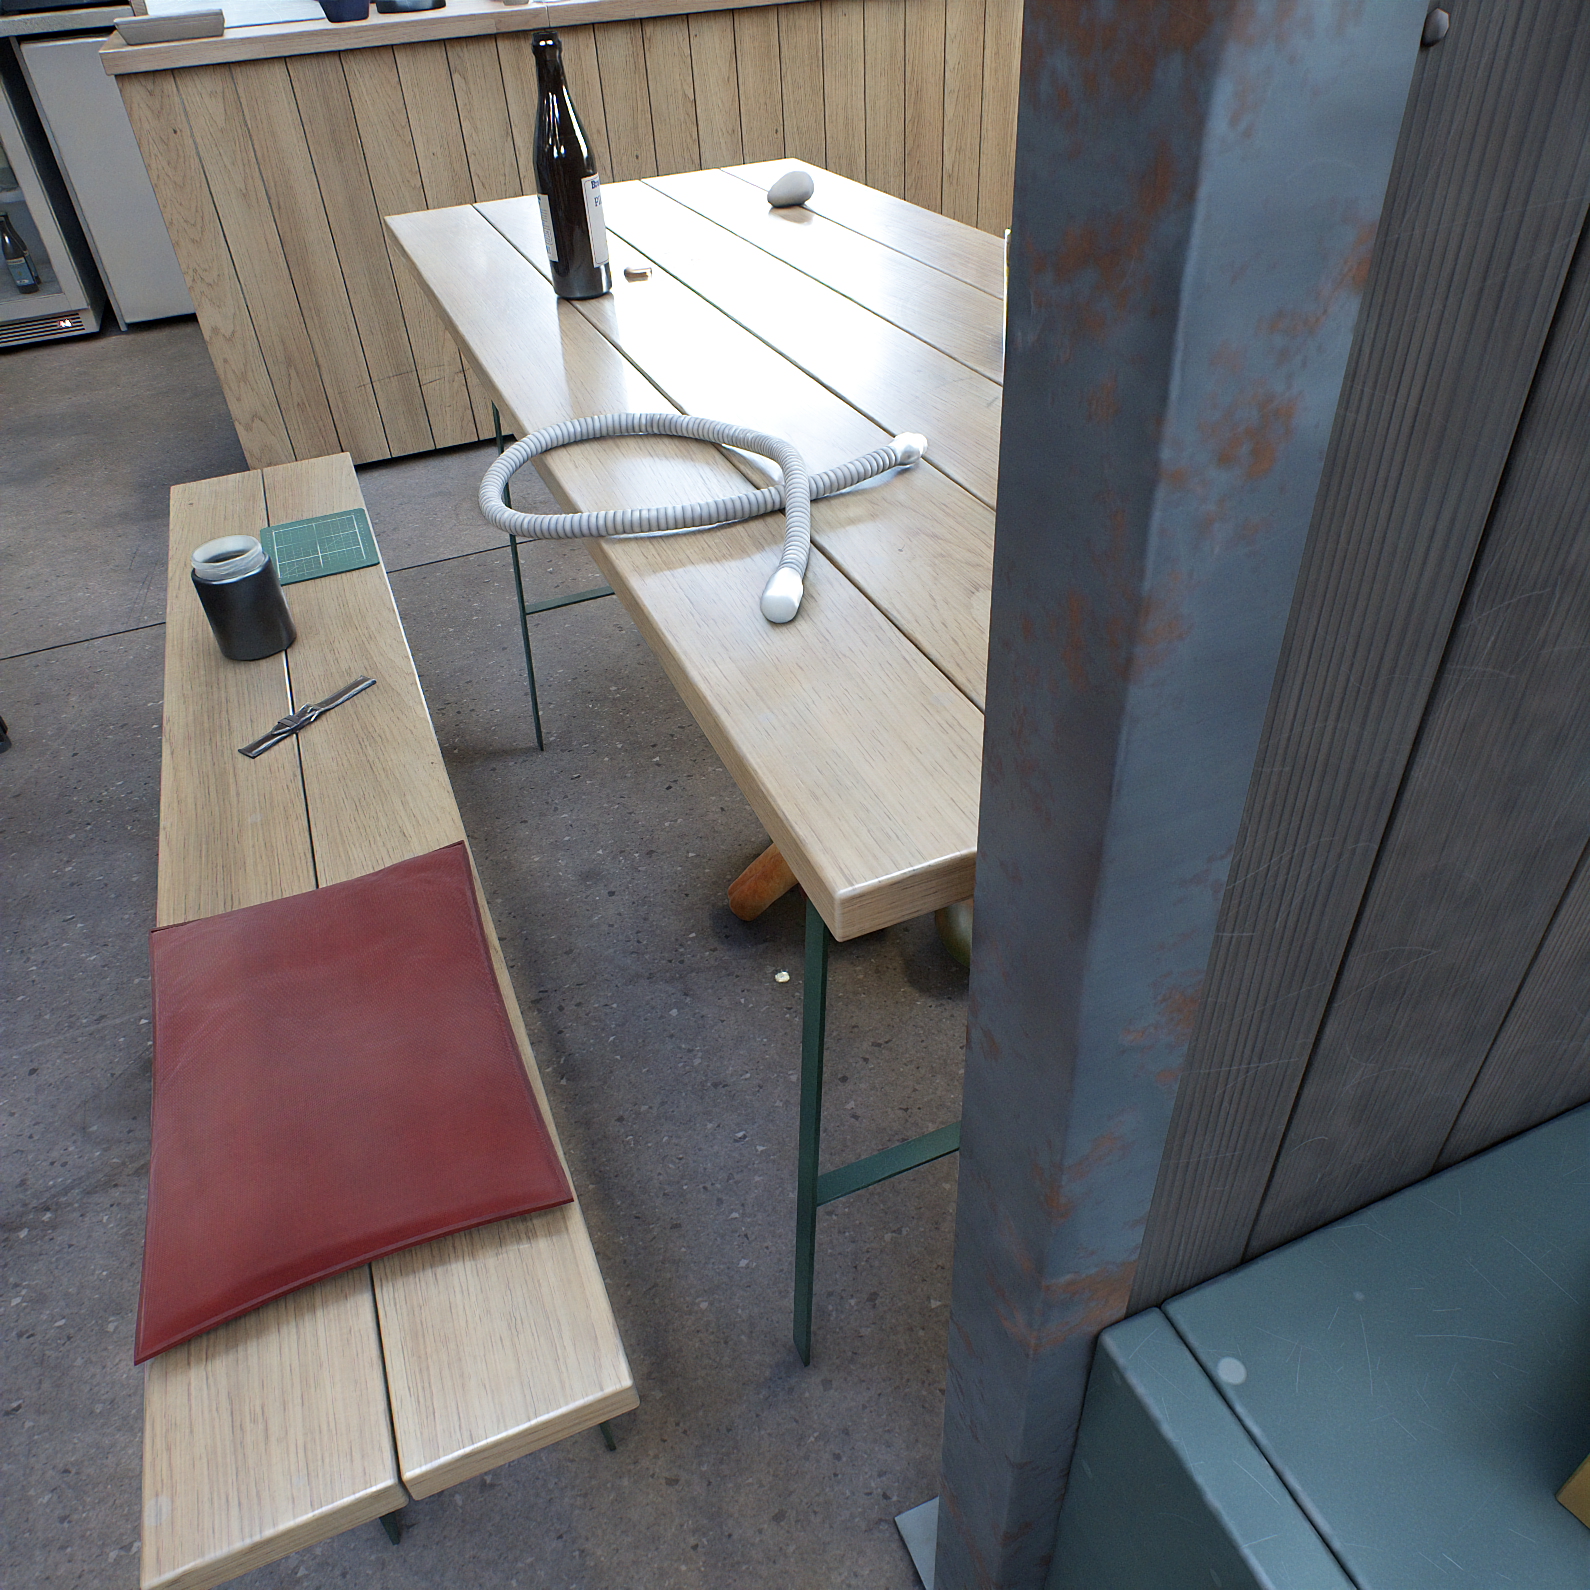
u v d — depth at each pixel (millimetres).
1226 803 363
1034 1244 499
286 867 977
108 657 2218
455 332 1157
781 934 1532
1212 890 386
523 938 1554
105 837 1779
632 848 1687
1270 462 292
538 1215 706
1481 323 297
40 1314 1168
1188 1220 533
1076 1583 682
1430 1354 532
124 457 3053
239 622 1221
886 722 567
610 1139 1296
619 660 2100
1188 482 285
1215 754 347
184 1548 571
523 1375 629
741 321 1098
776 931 1537
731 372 985
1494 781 424
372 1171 688
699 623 653
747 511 748
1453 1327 541
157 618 2331
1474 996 519
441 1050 762
